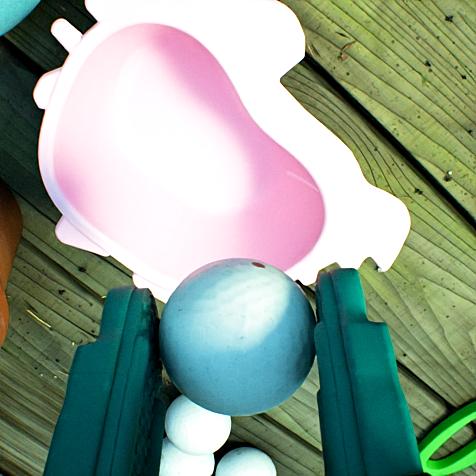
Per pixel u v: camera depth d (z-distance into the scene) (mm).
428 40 290
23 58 321
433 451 424
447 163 322
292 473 466
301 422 434
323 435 151
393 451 116
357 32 292
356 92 308
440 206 336
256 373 156
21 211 365
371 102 309
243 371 155
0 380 477
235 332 155
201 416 394
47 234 372
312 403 423
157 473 147
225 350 155
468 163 321
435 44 290
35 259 384
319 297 160
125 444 126
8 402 472
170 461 417
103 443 126
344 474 115
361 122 318
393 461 114
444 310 372
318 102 313
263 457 434
